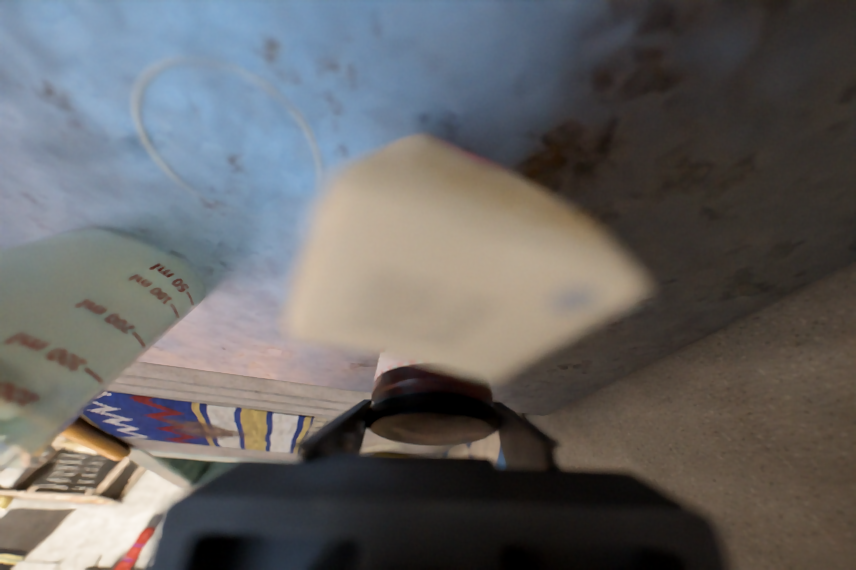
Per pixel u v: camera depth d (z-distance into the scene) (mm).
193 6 79
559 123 99
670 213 123
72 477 2299
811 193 115
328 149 107
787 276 149
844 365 137
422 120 99
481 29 81
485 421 123
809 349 149
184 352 223
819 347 146
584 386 250
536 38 83
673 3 77
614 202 120
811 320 152
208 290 168
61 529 2055
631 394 230
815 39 81
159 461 618
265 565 59
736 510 154
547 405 284
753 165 107
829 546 124
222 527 50
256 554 59
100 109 99
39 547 1962
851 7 76
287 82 92
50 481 2246
